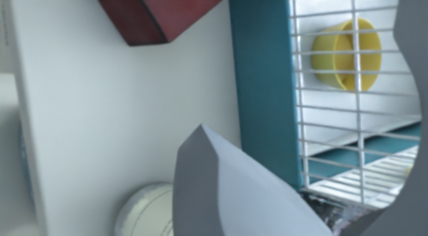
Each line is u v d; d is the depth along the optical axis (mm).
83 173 311
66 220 307
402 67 480
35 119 291
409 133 453
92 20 306
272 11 329
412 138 262
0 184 559
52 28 292
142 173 335
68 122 303
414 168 103
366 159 385
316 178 352
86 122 309
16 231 573
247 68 360
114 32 315
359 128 290
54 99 297
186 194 151
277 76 336
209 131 171
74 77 303
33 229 585
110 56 315
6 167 561
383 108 468
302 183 344
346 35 423
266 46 339
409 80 489
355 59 284
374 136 455
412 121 472
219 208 136
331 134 429
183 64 347
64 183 304
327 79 398
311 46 406
